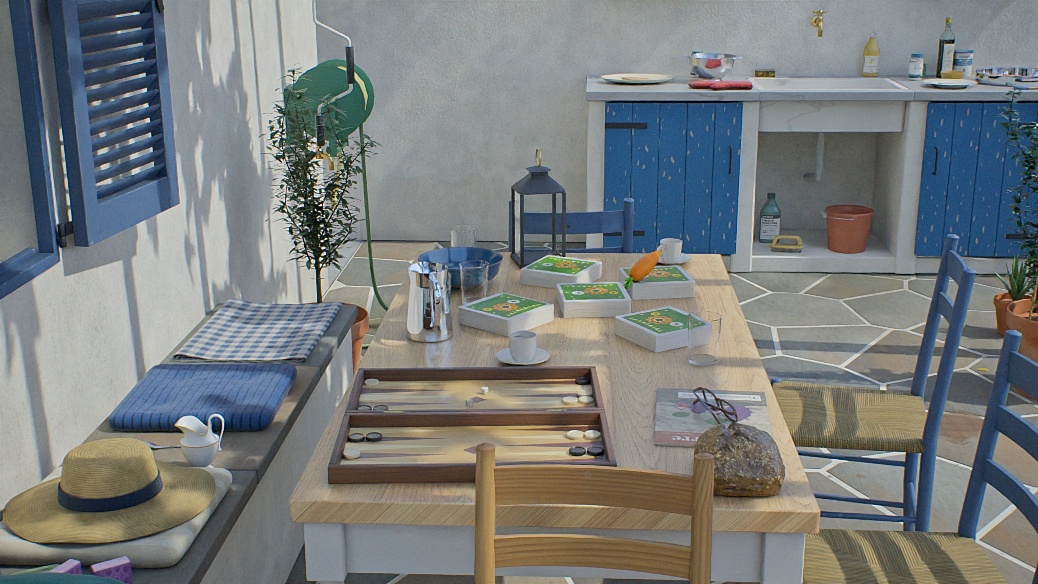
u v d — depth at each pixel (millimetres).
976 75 6086
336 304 4039
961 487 3821
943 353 2933
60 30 2761
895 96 5819
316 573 2097
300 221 4357
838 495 3452
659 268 3239
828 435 3049
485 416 2314
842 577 2389
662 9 6367
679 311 2882
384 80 6543
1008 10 6283
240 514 2743
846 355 4972
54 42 2772
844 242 6139
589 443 2241
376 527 2091
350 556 2109
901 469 3945
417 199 6713
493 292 3174
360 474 2095
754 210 6633
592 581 3284
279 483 3170
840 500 3448
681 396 2464
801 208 6617
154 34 3156
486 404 2423
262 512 3006
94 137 3095
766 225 6327
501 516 2029
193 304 3881
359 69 5192
